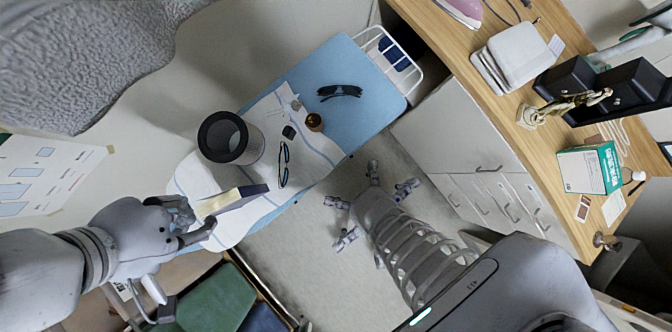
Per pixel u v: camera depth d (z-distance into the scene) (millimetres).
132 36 85
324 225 1388
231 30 403
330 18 592
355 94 537
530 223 693
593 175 428
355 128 569
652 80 324
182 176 558
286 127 504
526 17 547
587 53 521
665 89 318
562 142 531
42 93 73
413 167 1408
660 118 454
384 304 1367
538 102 535
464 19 526
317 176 562
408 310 1366
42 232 102
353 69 576
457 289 204
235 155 444
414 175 1405
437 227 1391
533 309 159
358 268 1377
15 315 78
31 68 66
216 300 915
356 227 1135
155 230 174
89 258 117
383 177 1404
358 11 654
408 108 1325
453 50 539
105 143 387
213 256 1105
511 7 548
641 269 705
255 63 542
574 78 427
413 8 544
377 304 1367
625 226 719
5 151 237
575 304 159
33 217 354
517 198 677
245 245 1379
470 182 898
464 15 516
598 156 405
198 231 237
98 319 654
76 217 470
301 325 1357
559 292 161
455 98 627
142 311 152
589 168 435
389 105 572
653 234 629
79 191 419
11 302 77
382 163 1407
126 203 175
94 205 498
